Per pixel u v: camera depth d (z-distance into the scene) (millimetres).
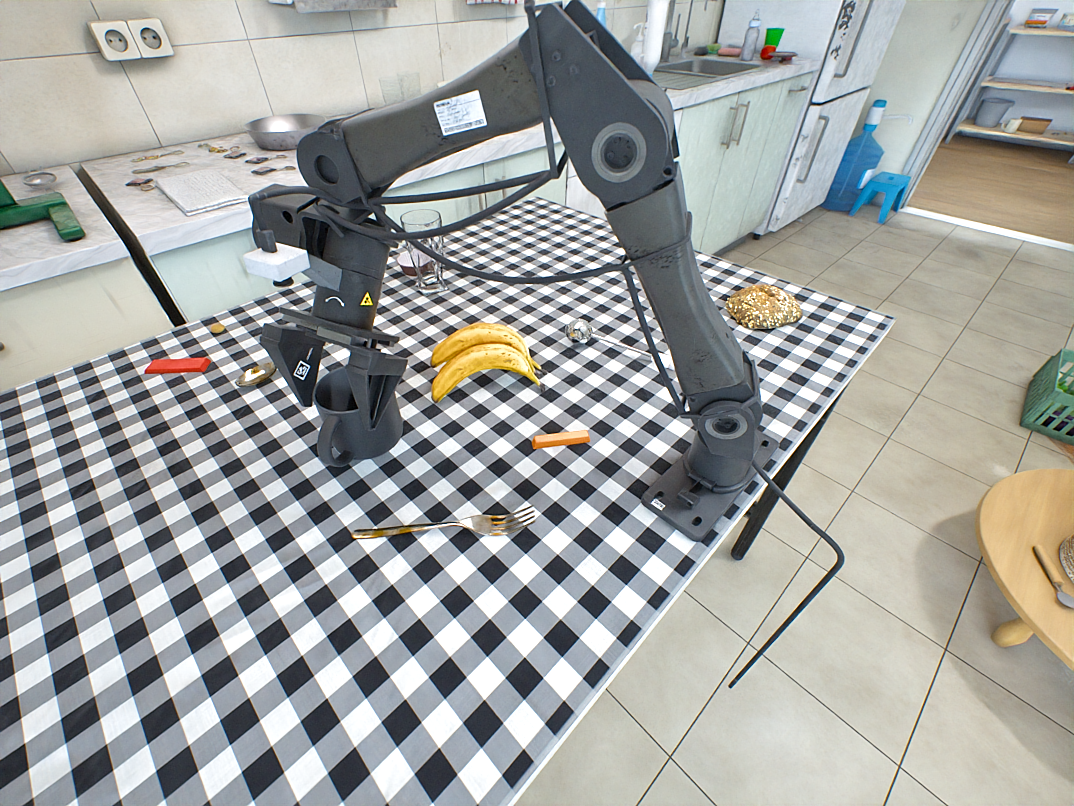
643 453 573
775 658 1119
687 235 358
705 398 449
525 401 646
